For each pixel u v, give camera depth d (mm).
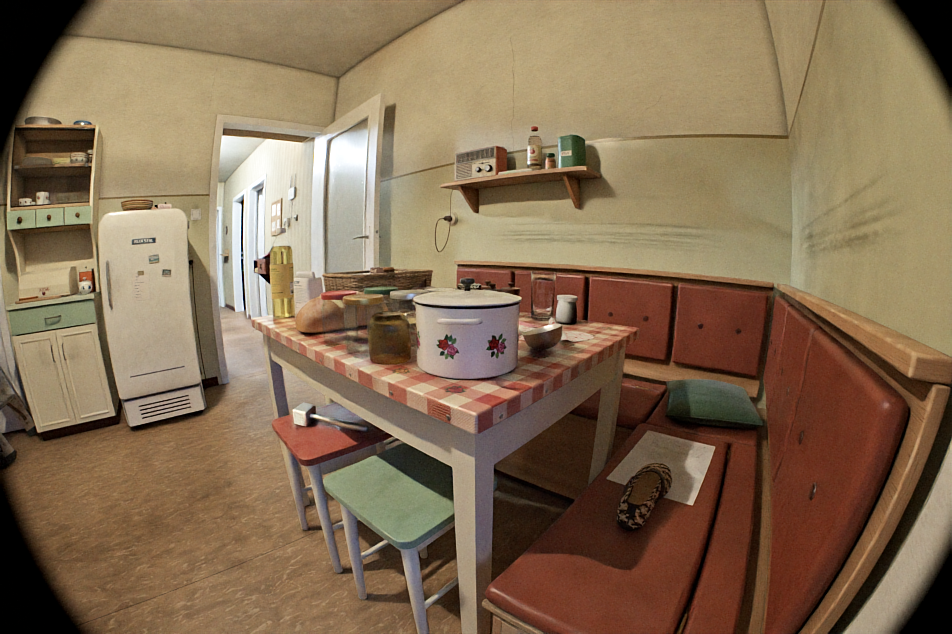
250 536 954
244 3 1355
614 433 1037
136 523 816
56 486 792
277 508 1138
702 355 1232
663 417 1050
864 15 201
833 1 271
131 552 687
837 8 266
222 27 1511
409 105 2130
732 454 788
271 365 1067
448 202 2019
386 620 738
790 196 980
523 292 1709
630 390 1289
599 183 1465
